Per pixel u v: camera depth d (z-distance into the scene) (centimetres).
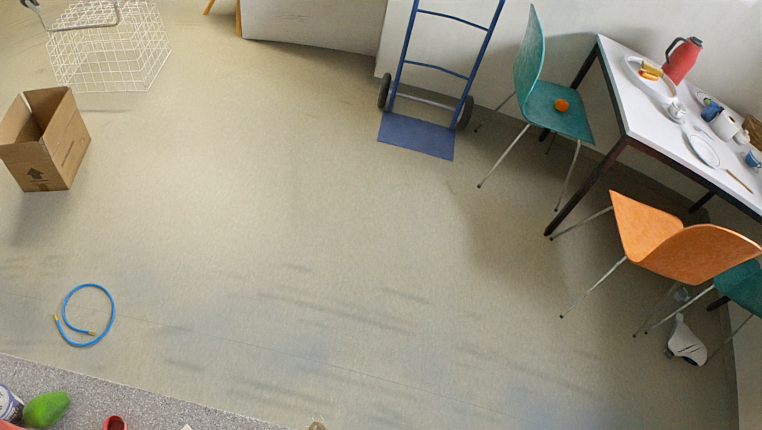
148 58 198.9
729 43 95.3
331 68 211.5
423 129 198.6
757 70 96.6
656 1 99.7
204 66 213.7
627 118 113.5
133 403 74.4
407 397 167.9
